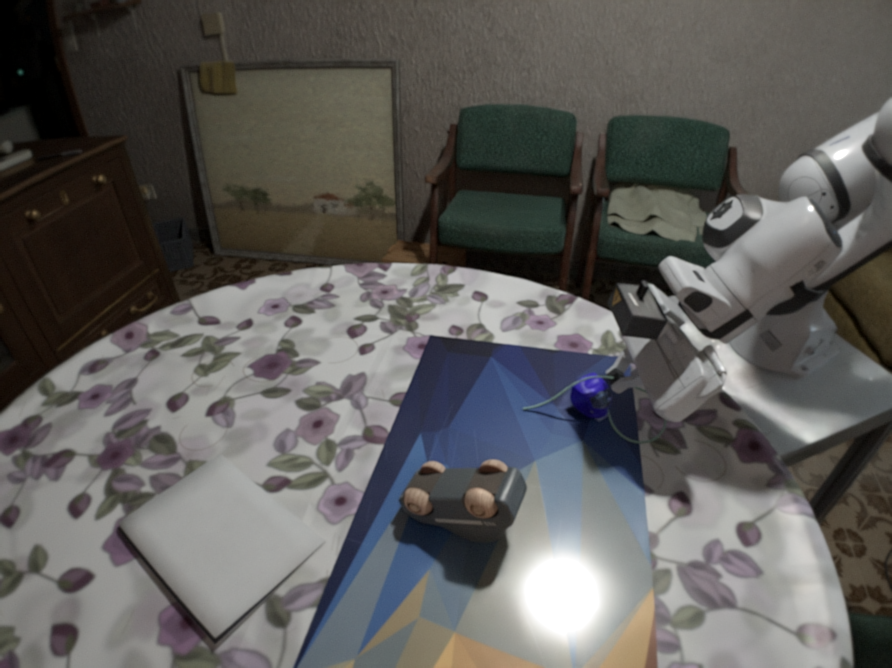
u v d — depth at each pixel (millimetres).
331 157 2300
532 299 933
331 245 2538
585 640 452
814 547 513
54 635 428
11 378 1092
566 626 463
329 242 2531
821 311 814
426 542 534
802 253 494
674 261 558
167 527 531
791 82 1810
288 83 2153
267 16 2010
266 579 491
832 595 467
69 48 2187
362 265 1012
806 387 821
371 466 619
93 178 1261
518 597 486
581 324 871
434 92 2109
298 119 2232
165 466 610
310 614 471
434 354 795
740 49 1781
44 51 3252
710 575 505
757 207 558
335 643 447
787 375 847
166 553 504
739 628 458
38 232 1123
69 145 1286
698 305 540
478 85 2060
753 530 546
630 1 1760
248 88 2192
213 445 641
